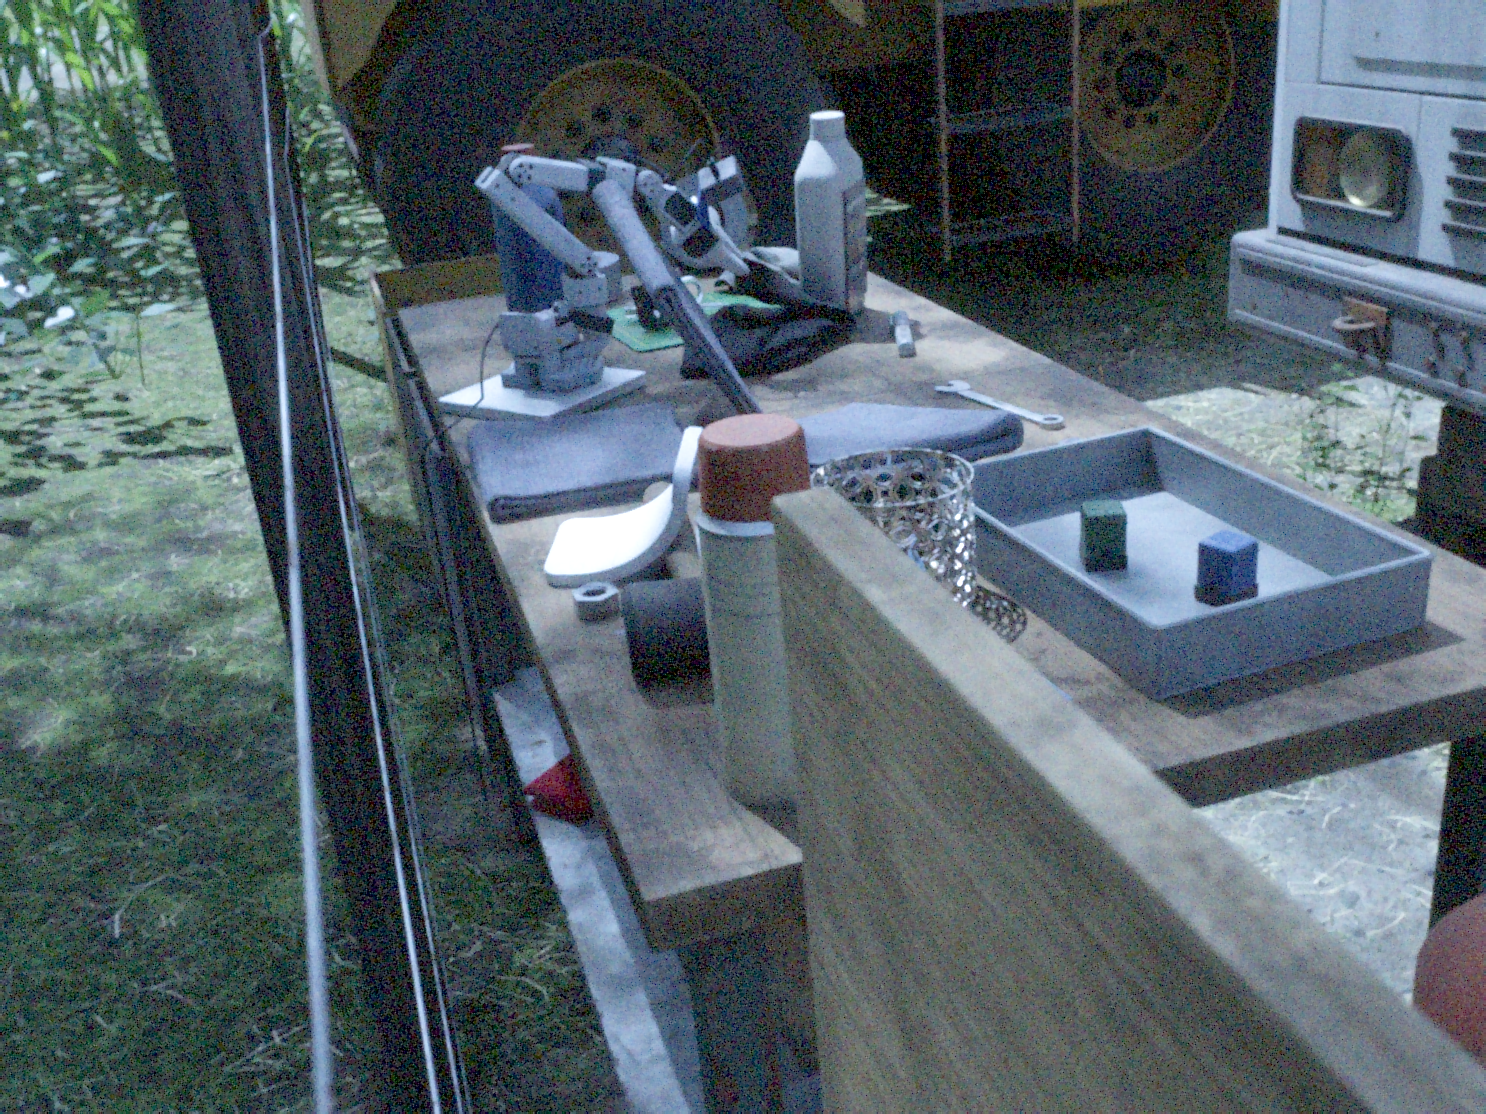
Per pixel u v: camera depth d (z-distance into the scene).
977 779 0.286
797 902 0.761
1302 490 1.144
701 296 1.827
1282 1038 0.197
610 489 1.250
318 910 0.240
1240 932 0.213
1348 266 2.729
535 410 1.477
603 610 1.037
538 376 1.567
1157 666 0.858
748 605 0.749
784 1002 1.409
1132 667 0.881
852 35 5.155
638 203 4.389
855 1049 0.421
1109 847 0.237
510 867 2.257
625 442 1.346
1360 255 2.777
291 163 5.189
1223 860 0.229
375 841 1.650
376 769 1.627
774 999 1.438
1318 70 2.783
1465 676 0.862
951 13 4.056
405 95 3.965
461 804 2.429
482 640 2.167
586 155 4.267
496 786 2.481
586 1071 1.834
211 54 1.319
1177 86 5.257
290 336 1.439
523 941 2.086
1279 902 0.218
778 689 0.767
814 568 0.365
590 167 1.502
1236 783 0.821
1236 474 1.067
